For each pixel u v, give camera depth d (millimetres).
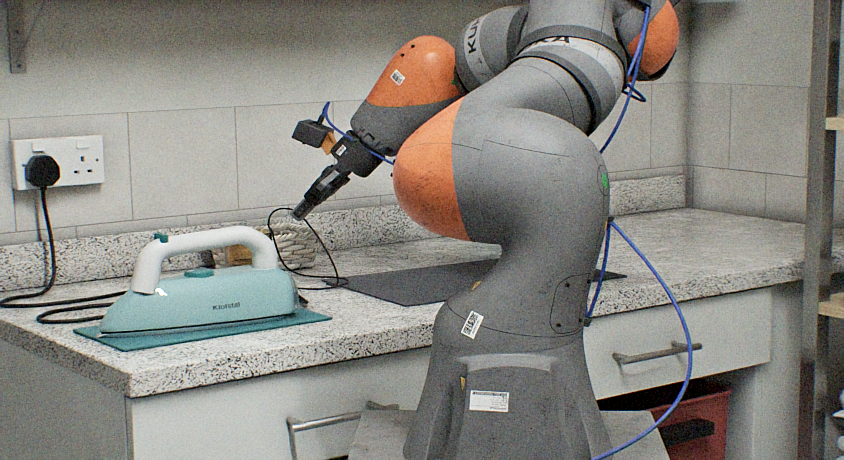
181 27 2472
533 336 1620
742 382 2580
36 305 2210
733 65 3096
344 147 2268
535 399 1576
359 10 2676
